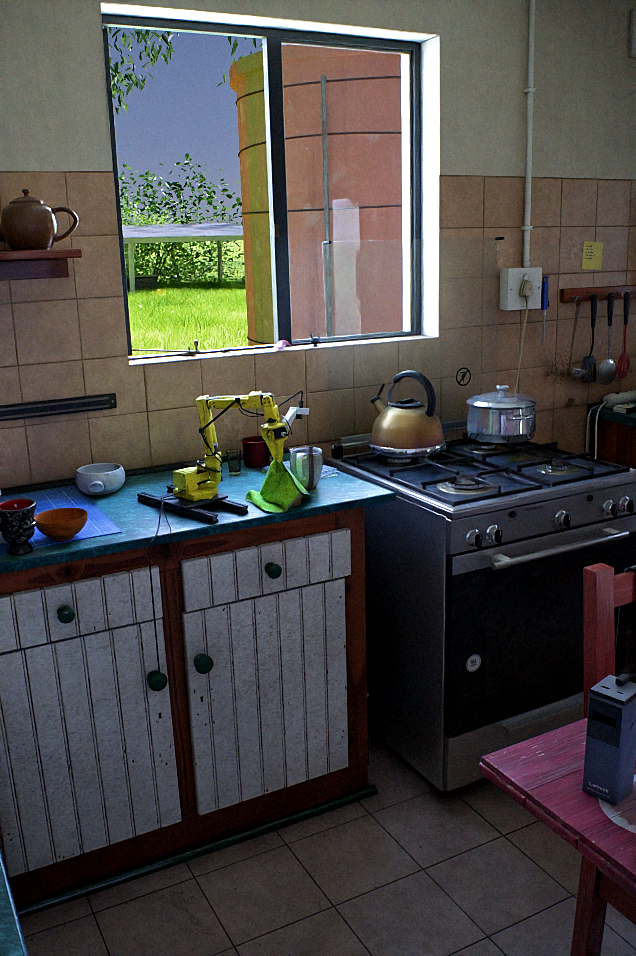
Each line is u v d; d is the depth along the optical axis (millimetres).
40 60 2142
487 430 2696
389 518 2413
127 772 2055
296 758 2280
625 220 3163
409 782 2495
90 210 2279
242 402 2084
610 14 2929
